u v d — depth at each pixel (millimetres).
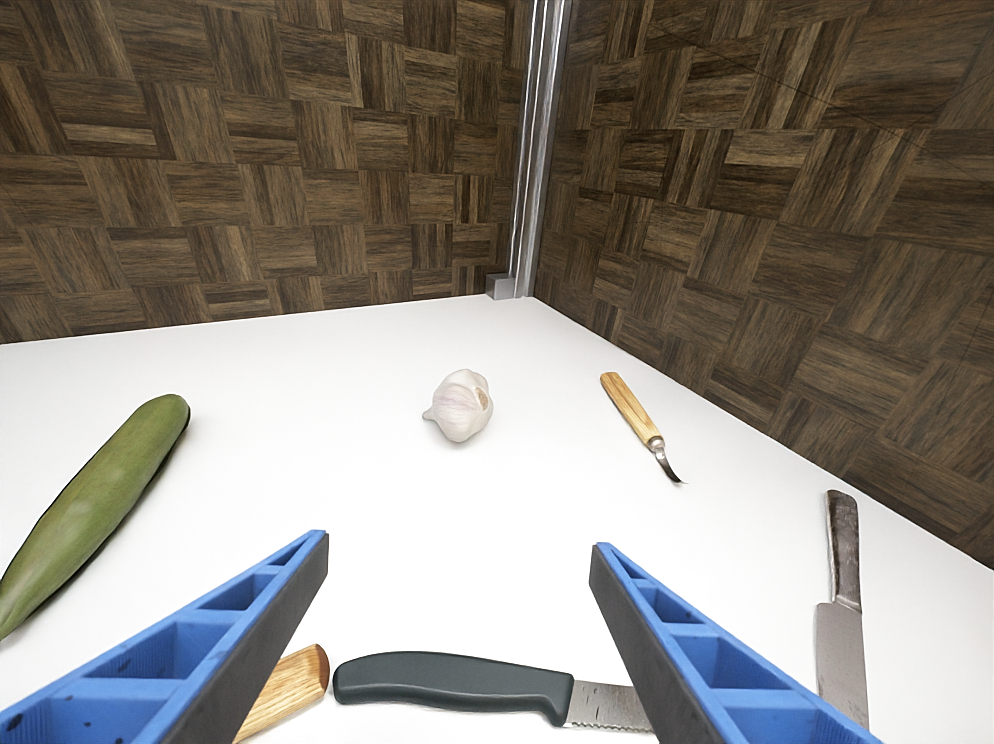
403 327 528
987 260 237
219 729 55
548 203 597
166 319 473
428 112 500
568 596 222
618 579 85
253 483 276
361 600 211
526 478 300
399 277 588
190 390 366
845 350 306
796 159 311
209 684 52
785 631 214
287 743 160
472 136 540
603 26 449
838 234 297
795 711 55
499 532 255
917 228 260
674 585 232
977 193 235
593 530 262
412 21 447
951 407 261
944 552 268
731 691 57
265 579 77
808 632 214
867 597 235
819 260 310
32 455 283
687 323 425
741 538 266
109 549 226
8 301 400
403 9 438
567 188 553
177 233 439
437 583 223
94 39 346
